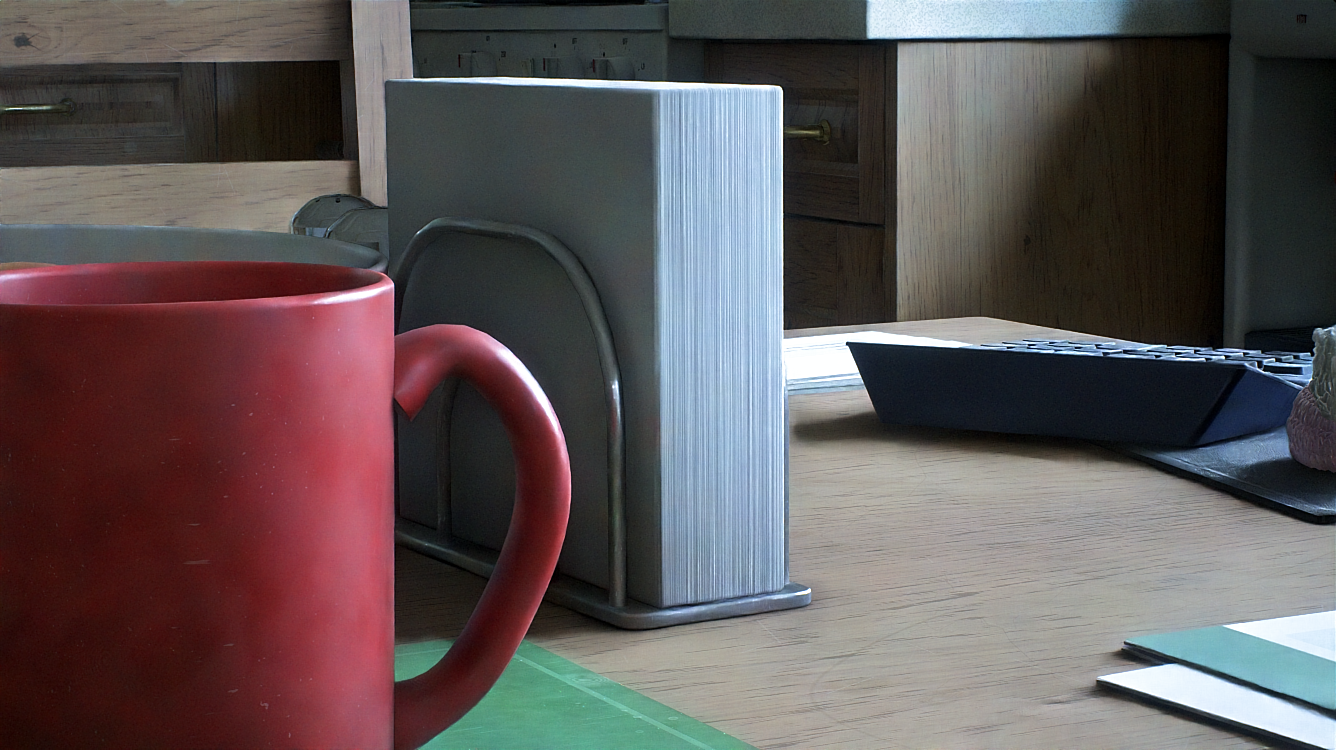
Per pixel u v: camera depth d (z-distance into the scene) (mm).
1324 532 749
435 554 720
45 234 781
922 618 646
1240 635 612
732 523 647
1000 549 728
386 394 440
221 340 410
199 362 409
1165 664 596
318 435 422
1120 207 2162
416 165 732
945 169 2080
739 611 649
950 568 704
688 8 2273
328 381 422
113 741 416
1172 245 2190
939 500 803
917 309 2083
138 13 1501
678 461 637
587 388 660
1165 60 2166
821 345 1138
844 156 2143
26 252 782
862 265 2115
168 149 3013
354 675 434
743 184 638
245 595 417
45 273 470
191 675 415
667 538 638
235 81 3039
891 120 2062
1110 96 2145
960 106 2080
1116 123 2151
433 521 740
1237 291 2110
